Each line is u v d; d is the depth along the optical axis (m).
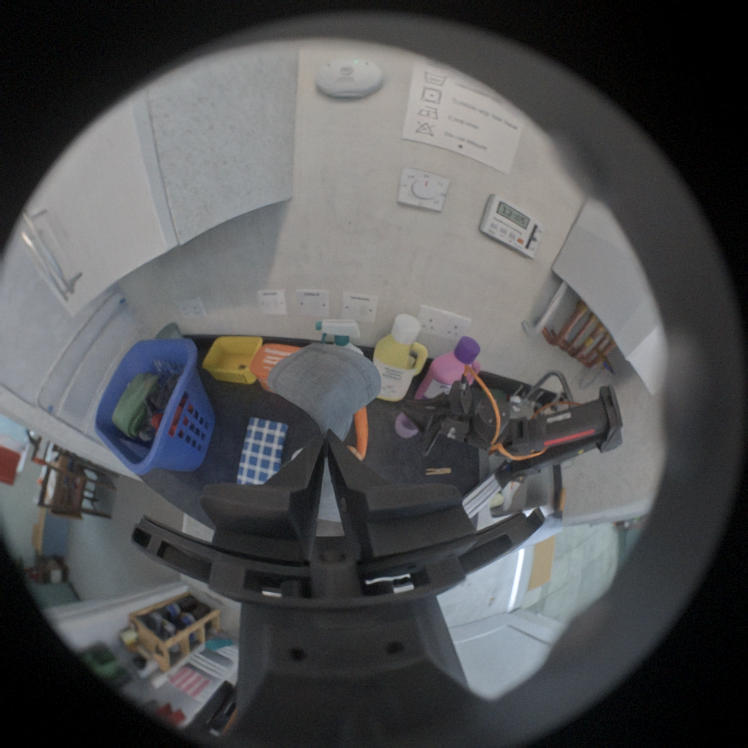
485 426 0.298
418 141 0.121
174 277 0.371
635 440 0.173
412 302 0.475
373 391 0.141
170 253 0.290
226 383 0.599
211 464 0.459
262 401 0.581
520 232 0.212
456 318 0.479
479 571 0.960
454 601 0.824
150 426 0.384
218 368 0.526
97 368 0.287
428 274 0.398
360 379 0.129
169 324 0.516
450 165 0.154
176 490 0.386
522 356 0.537
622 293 0.084
